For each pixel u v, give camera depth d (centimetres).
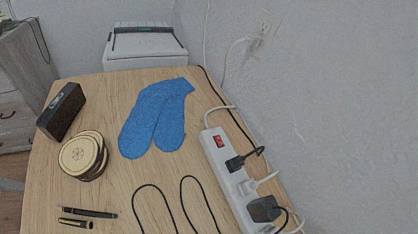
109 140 26.4
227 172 24.8
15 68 33.7
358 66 12.9
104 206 18.1
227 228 20.3
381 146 10.5
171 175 25.3
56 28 55.9
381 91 10.3
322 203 19.2
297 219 22.4
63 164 16.3
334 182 17.5
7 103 35.5
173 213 20.7
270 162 33.3
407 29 6.0
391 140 9.2
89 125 27.1
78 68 83.8
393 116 9.0
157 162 26.4
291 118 26.8
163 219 19.6
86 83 34.7
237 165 23.0
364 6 9.5
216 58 49.3
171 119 33.2
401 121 8.1
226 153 27.7
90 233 14.3
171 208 21.2
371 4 8.6
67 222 13.1
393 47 7.9
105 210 17.7
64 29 59.4
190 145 30.7
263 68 31.9
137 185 22.4
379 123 10.9
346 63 14.7
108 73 39.6
